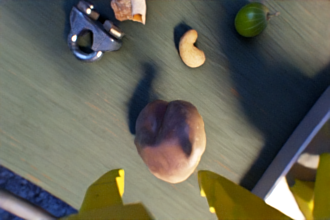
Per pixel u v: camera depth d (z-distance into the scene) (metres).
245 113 0.162
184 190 0.165
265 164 0.168
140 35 0.149
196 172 0.164
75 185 0.157
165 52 0.152
